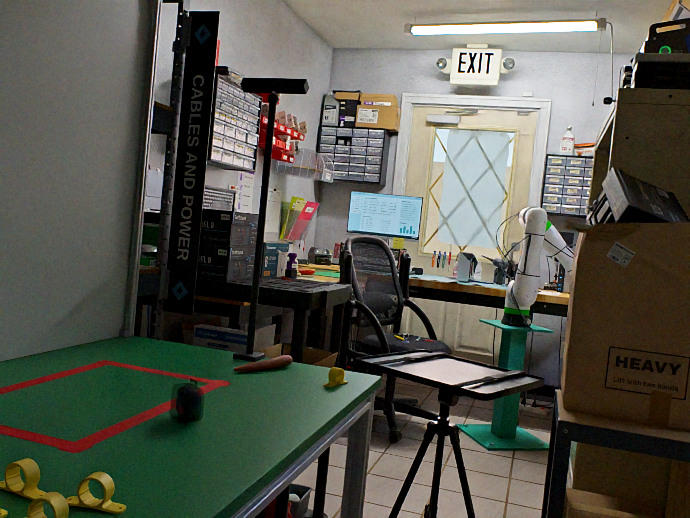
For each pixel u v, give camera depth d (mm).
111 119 1610
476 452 3374
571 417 1669
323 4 4068
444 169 4845
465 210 4803
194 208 1982
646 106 2021
